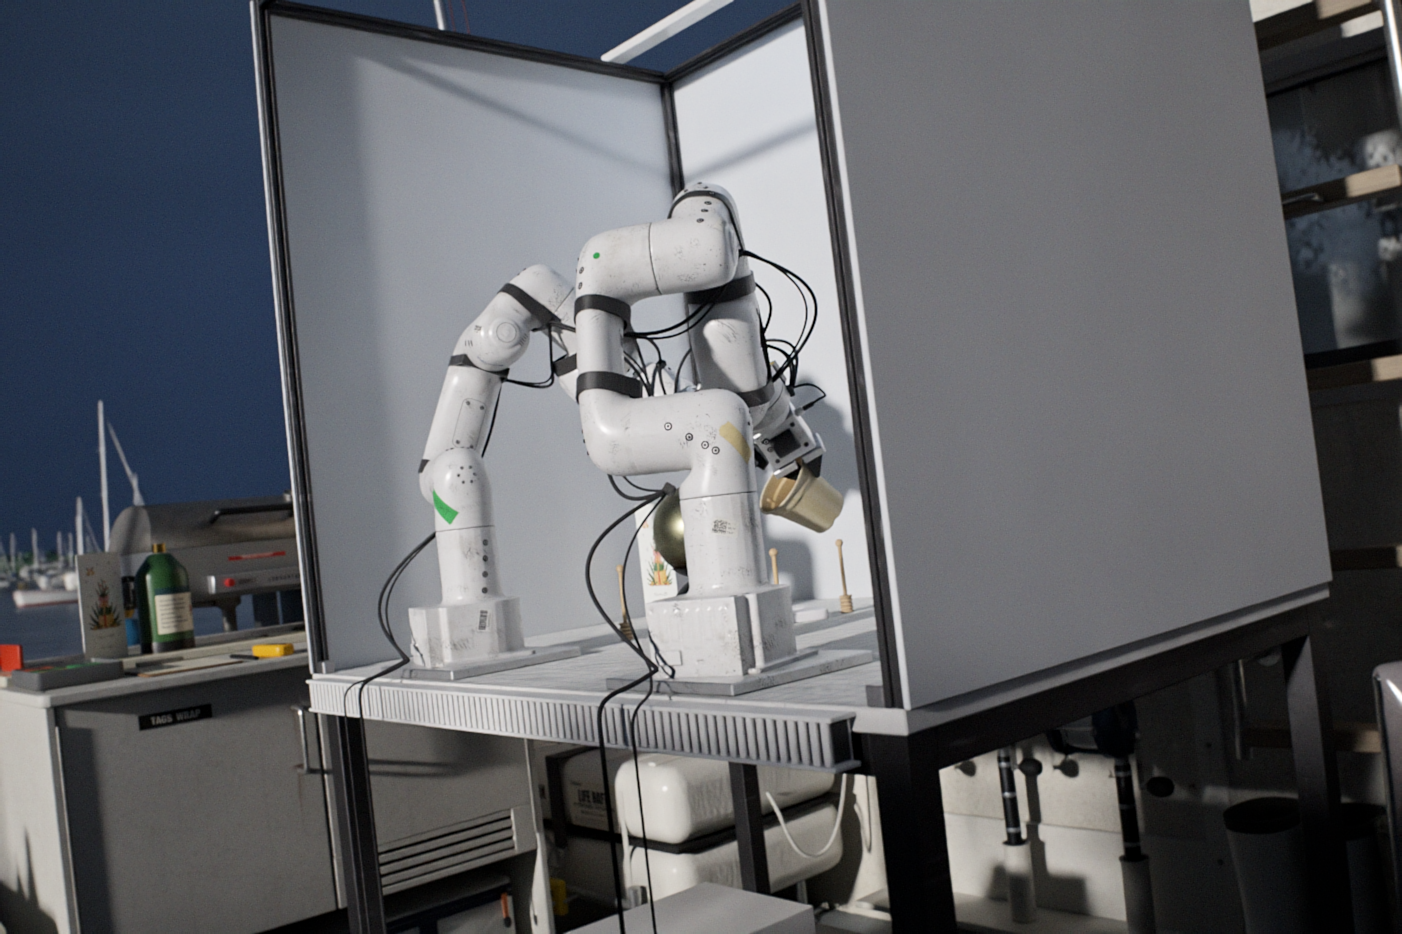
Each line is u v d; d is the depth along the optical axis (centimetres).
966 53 108.9
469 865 229.7
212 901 197.4
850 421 207.0
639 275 129.7
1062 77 119.2
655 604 120.9
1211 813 216.3
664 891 246.3
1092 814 235.9
